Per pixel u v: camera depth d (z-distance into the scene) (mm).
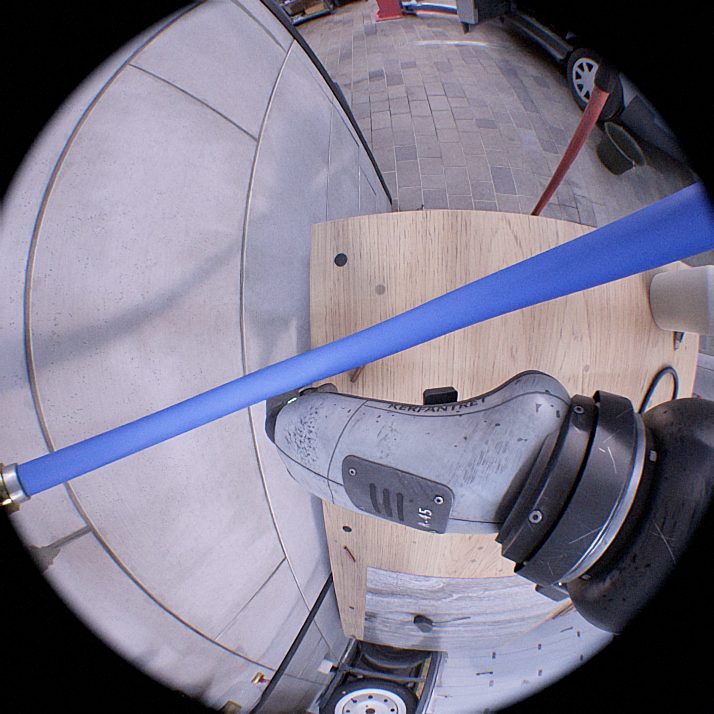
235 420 212
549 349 182
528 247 175
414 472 63
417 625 261
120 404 100
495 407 59
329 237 241
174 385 147
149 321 124
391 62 771
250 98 147
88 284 73
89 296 75
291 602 256
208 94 98
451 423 66
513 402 55
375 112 919
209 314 180
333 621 441
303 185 296
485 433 56
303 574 311
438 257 208
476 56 546
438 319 76
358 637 392
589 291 156
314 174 321
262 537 229
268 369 96
